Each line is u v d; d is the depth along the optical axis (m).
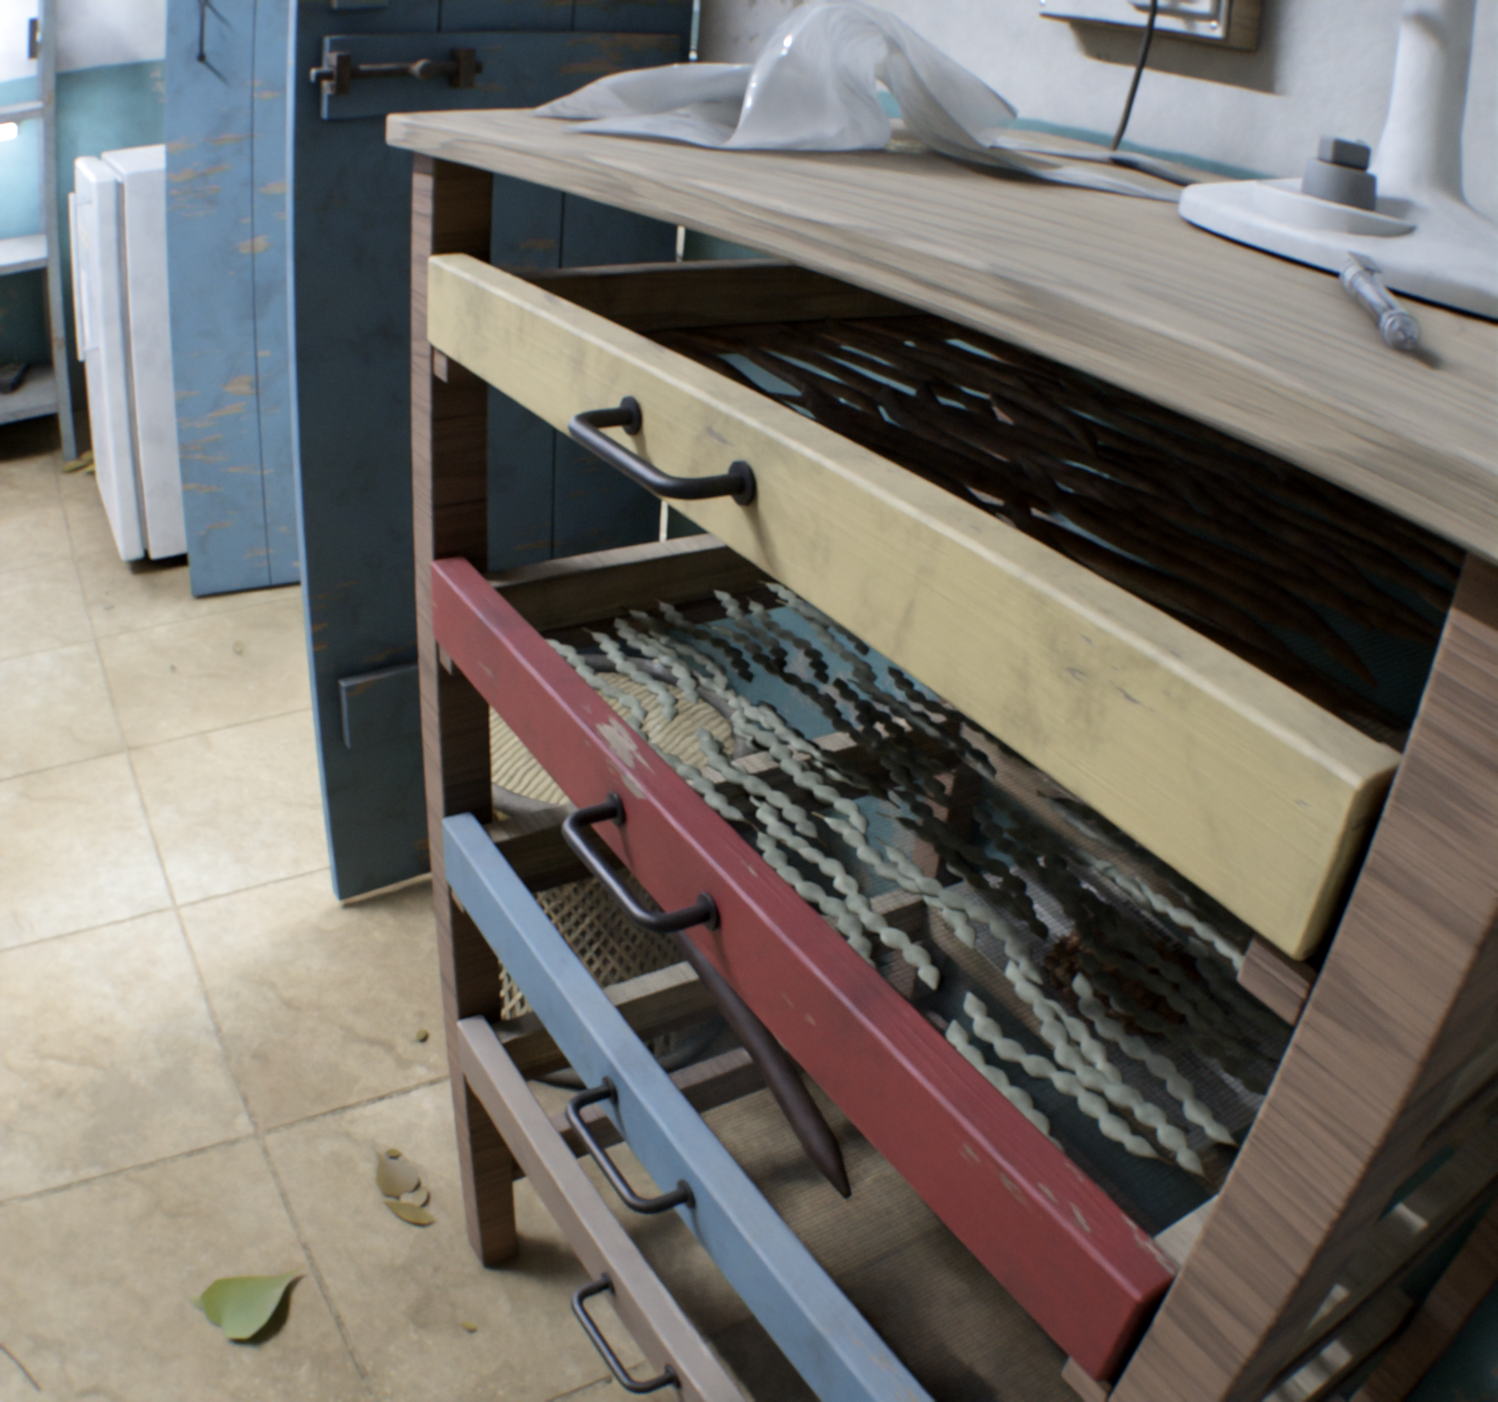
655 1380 0.779
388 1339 1.129
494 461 1.528
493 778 1.328
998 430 0.631
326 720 1.550
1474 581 0.246
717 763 0.718
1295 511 0.554
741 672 0.810
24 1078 1.347
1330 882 0.294
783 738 0.748
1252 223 0.448
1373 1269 0.630
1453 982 0.268
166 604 2.433
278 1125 1.351
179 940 1.599
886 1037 0.487
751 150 0.571
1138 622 0.345
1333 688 0.401
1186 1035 0.547
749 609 0.970
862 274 0.381
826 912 0.614
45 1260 1.133
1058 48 0.952
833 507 0.441
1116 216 0.485
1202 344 0.281
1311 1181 0.316
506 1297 1.191
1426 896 0.272
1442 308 0.414
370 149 1.252
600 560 0.887
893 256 0.367
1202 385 0.283
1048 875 0.647
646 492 1.682
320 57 1.167
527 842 0.956
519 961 0.847
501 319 0.653
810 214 0.396
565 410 0.608
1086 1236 0.404
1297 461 0.265
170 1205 1.229
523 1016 1.068
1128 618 0.347
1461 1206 0.707
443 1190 1.302
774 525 0.475
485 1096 1.011
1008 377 0.734
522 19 1.273
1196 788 0.327
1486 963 0.267
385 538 1.488
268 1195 1.263
